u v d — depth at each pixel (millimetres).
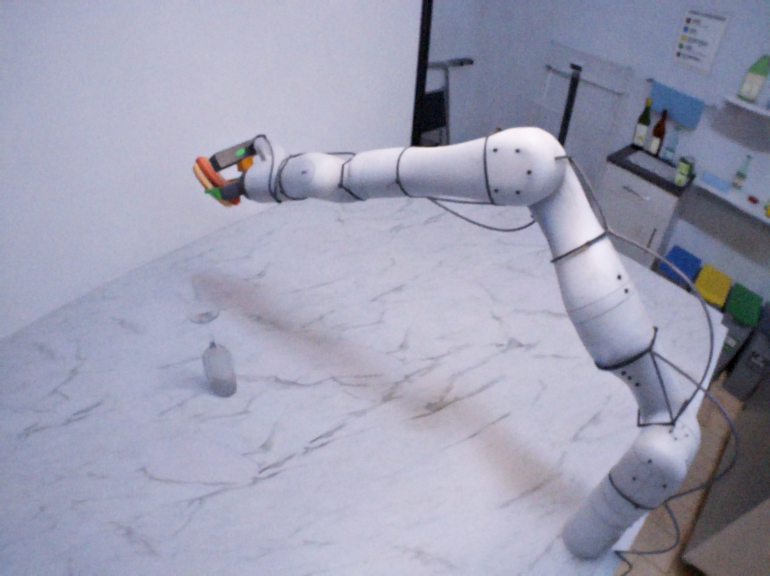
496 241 1408
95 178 1009
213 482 784
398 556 705
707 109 1916
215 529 715
